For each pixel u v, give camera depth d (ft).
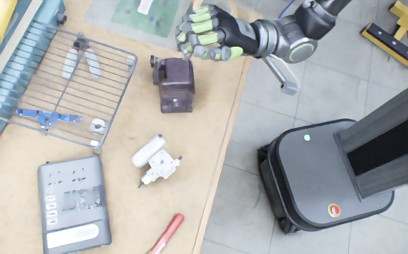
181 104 2.553
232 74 2.831
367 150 4.412
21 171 2.371
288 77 6.172
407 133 3.763
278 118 5.869
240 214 5.236
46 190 2.253
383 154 4.159
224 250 5.033
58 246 2.149
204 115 2.675
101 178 2.337
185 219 2.390
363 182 4.602
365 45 6.611
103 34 2.812
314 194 4.639
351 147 4.704
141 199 2.400
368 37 6.636
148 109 2.636
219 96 2.747
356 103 6.151
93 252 2.252
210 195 2.468
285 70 6.215
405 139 3.804
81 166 2.331
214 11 1.908
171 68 2.463
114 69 2.717
